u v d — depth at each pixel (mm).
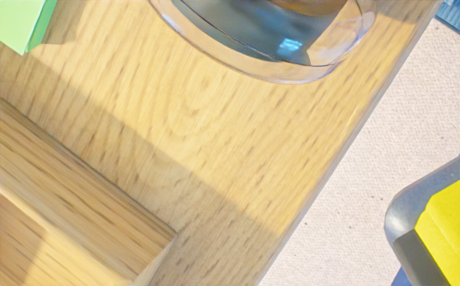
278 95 340
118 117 375
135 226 378
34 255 421
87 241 360
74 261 411
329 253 1299
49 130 394
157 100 363
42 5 354
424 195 90
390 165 1200
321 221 1282
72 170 385
